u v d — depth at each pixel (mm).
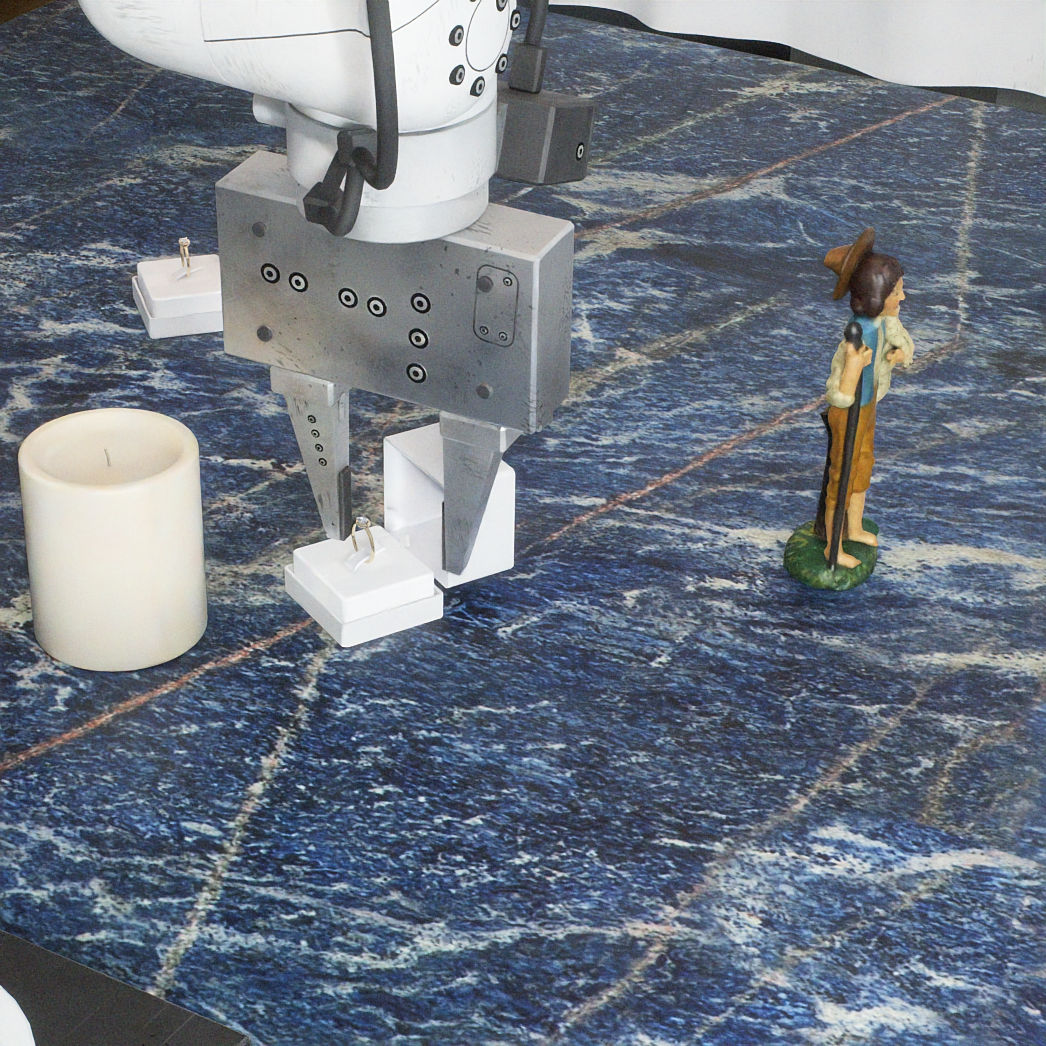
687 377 1207
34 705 959
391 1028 806
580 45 1608
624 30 1634
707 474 1125
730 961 838
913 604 1033
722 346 1236
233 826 896
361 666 986
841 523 1030
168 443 981
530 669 987
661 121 1496
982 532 1085
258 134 1466
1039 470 1133
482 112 887
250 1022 808
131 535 950
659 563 1058
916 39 1541
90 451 979
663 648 1001
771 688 978
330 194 879
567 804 911
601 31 1631
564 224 911
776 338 1245
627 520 1088
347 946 841
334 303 939
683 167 1434
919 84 1555
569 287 925
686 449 1144
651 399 1186
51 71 1550
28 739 940
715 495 1108
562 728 952
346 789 917
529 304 900
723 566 1056
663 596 1035
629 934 849
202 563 990
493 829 897
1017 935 852
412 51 748
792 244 1344
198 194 1388
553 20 1648
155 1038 762
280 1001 817
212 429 1153
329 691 971
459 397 935
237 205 936
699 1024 811
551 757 936
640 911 859
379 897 863
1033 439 1159
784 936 849
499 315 909
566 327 932
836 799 917
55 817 899
